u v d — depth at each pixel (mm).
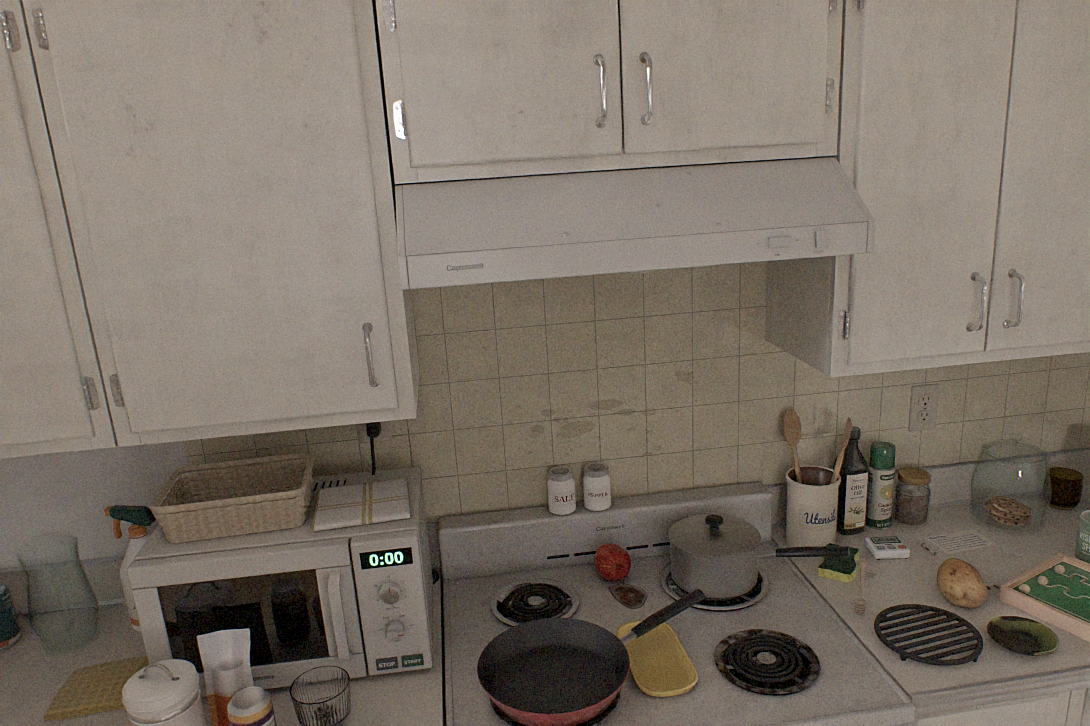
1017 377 1865
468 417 1716
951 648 1395
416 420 1703
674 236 1218
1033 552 1684
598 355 1716
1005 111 1359
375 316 1315
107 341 1282
